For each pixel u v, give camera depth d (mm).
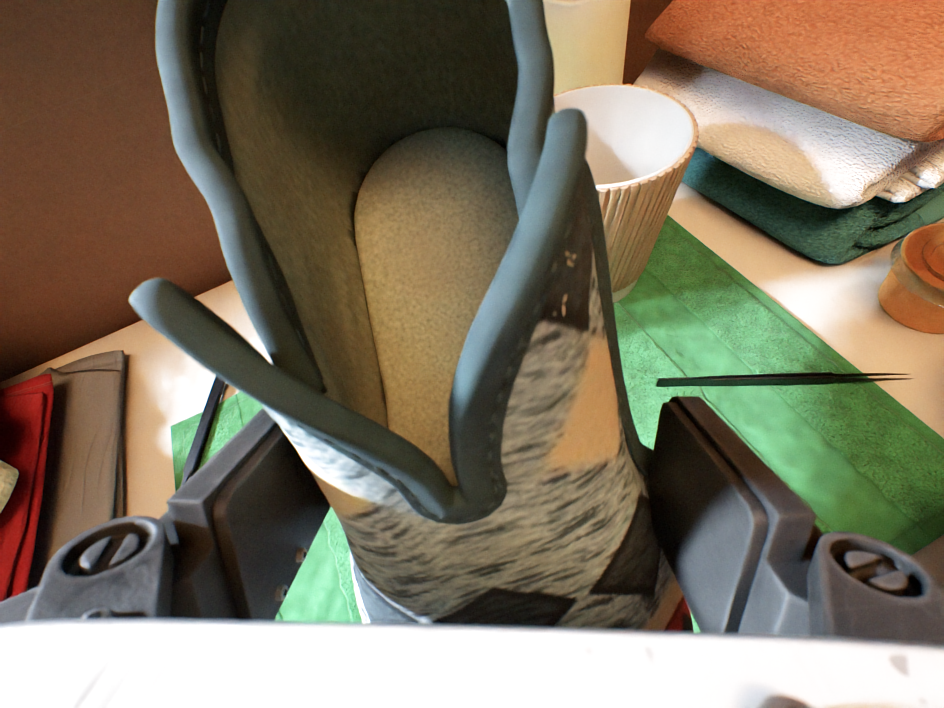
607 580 93
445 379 146
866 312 297
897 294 281
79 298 377
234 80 93
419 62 137
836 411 261
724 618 71
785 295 313
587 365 67
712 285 322
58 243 341
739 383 274
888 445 246
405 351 148
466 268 151
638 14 414
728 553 70
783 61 279
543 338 54
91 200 331
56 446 321
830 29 267
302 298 101
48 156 302
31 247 336
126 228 354
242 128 93
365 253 155
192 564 62
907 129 246
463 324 148
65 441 322
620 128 292
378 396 145
